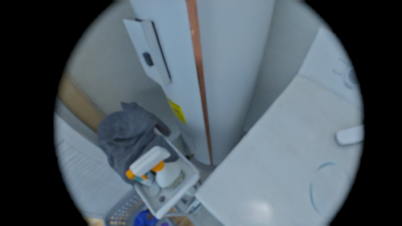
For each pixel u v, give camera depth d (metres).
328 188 0.246
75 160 0.473
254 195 0.255
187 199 0.687
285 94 0.403
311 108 0.367
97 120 0.617
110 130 0.526
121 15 0.518
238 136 0.915
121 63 0.649
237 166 0.290
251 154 0.303
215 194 0.262
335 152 0.288
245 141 0.323
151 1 0.280
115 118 0.523
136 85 0.783
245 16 0.311
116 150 0.484
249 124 1.286
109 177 0.681
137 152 0.468
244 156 0.302
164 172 0.354
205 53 0.371
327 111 0.358
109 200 0.785
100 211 0.783
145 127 0.520
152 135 0.523
